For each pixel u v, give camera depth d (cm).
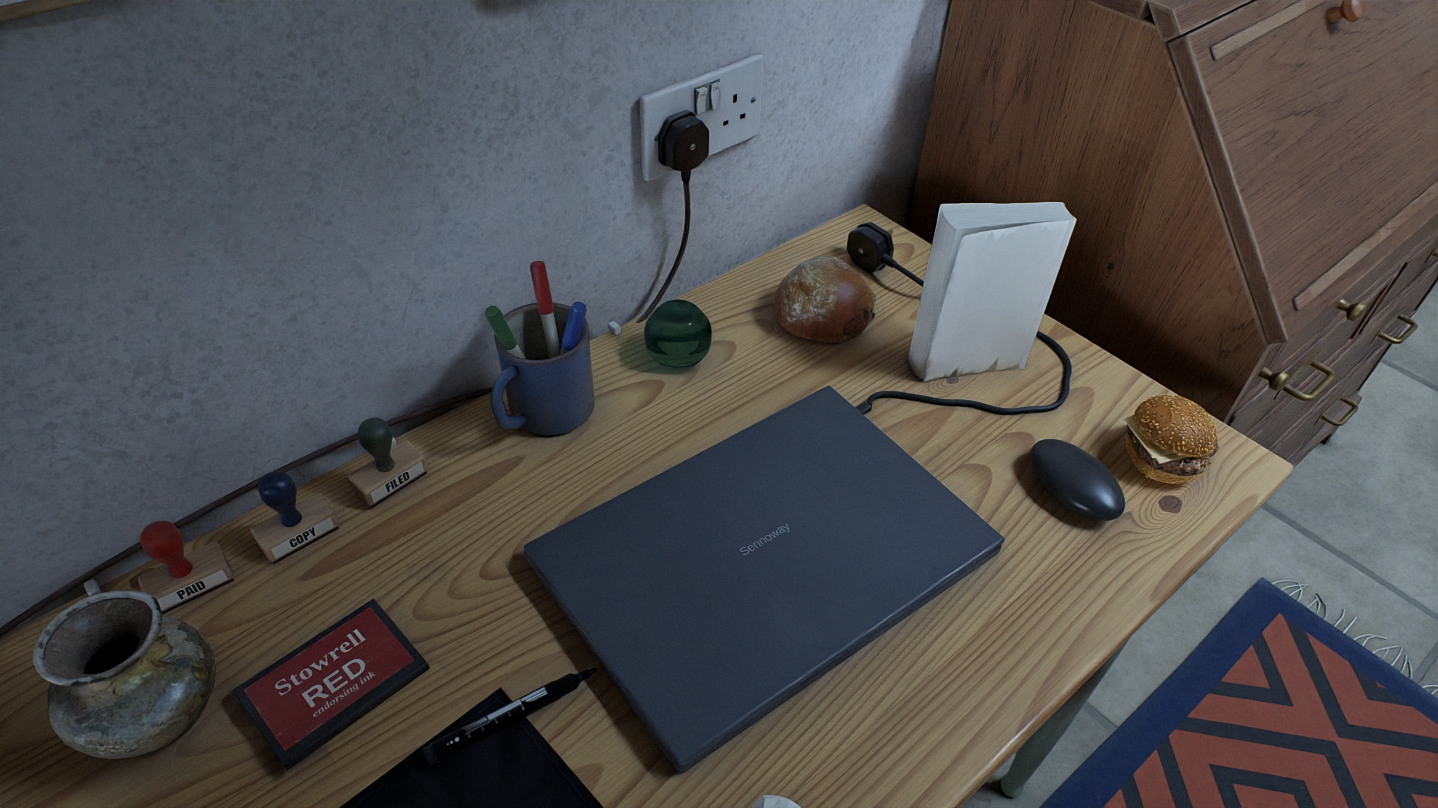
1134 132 95.1
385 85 68.7
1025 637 73.4
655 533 76.6
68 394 66.2
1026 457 86.6
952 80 109.4
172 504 76.9
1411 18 108.9
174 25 57.8
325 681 67.7
